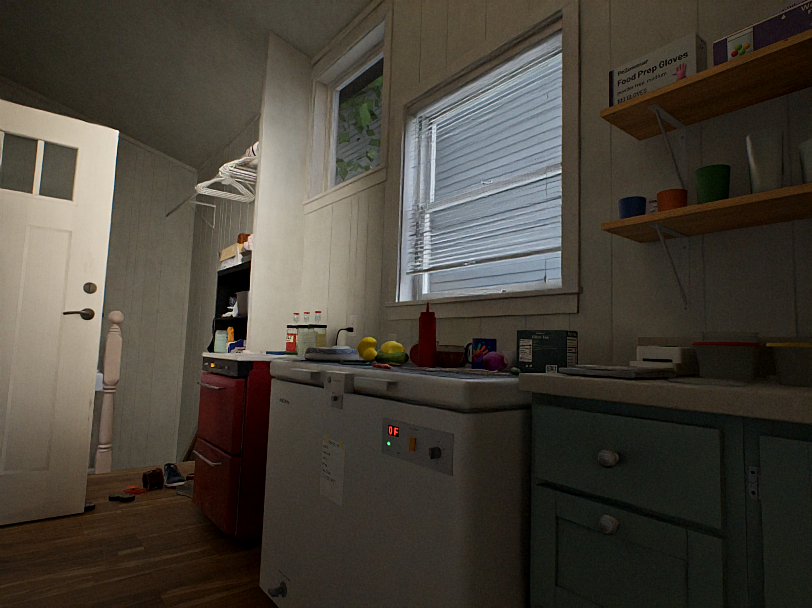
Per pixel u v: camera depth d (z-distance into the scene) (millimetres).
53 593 1730
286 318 3063
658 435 825
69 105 4675
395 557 1150
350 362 1668
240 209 4209
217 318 3494
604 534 893
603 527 855
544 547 981
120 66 3853
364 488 1274
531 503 1037
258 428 2216
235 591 1785
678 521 808
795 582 667
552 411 993
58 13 3402
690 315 1281
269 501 1730
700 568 759
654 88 1207
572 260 1560
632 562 849
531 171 1772
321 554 1418
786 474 685
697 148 1302
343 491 1353
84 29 3508
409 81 2377
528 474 1118
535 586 990
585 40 1605
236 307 3412
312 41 3104
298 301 3121
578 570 928
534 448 1043
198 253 5166
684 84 1130
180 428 5152
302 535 1518
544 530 984
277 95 3103
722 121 1259
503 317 1784
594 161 1542
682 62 1157
